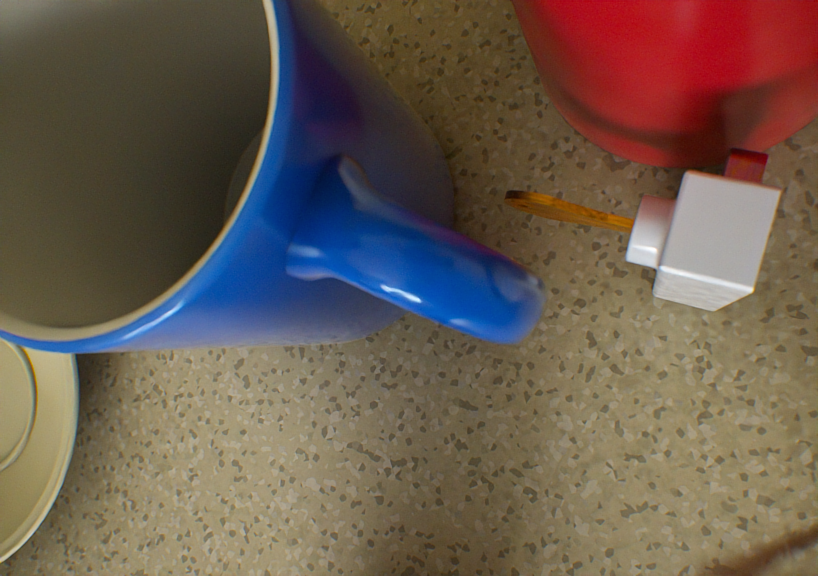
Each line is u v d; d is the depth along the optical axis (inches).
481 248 3.89
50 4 4.97
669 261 4.23
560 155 6.82
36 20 4.99
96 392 8.48
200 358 8.02
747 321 6.12
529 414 6.69
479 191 7.06
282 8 3.60
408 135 5.55
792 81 4.45
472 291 3.84
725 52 3.86
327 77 3.97
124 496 8.20
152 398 8.19
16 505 8.07
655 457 6.27
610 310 6.52
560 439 6.57
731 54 3.89
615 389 6.44
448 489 6.89
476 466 6.81
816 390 5.89
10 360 8.68
